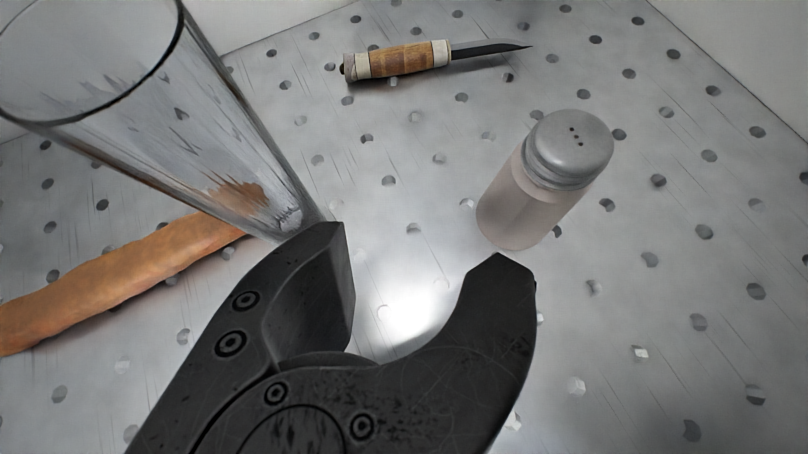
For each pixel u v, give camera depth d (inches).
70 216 10.88
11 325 8.60
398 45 11.33
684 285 8.58
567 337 8.37
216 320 3.48
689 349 8.06
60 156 11.81
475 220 9.67
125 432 8.49
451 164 10.39
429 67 11.44
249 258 9.84
